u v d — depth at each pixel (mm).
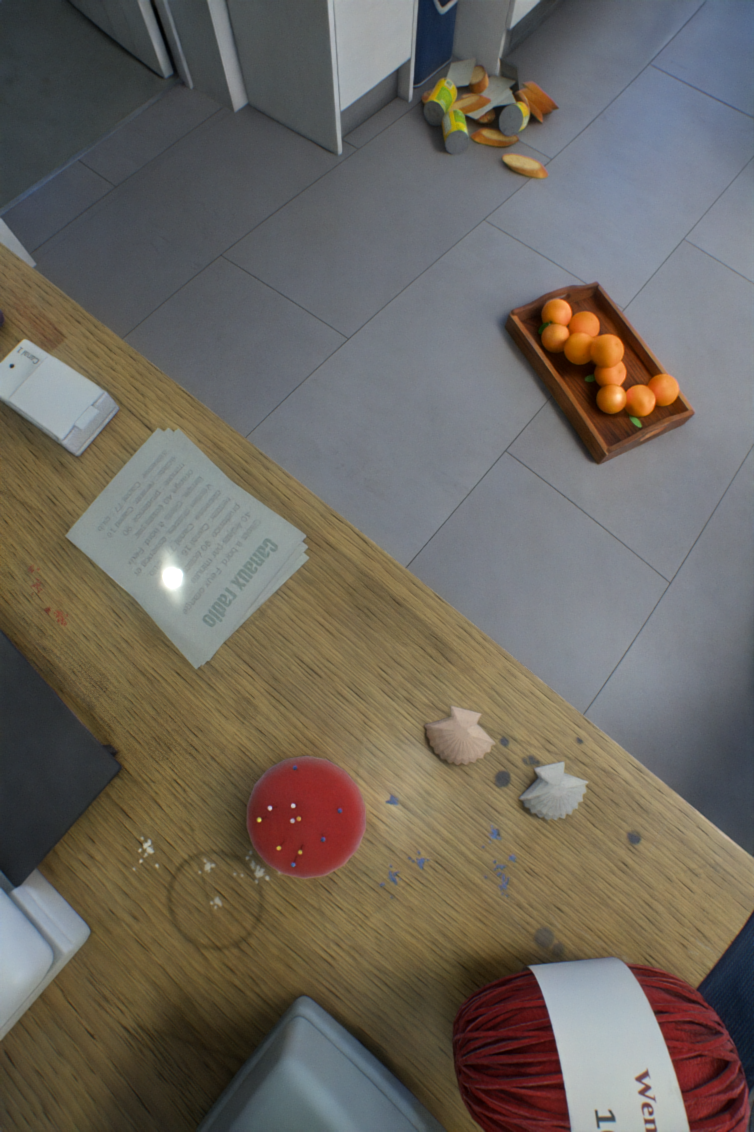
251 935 309
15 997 245
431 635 358
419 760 338
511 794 332
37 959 257
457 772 336
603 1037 232
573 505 1175
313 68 1277
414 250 1365
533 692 349
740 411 1248
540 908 313
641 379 1243
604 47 1609
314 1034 260
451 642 357
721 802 1011
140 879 316
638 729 1051
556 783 325
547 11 1616
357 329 1293
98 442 395
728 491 1190
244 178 1444
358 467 1195
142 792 331
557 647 1095
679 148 1494
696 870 318
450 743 333
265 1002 299
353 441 1212
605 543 1153
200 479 381
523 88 1559
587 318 1189
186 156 1471
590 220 1408
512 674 352
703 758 1034
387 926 311
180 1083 287
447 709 346
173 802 330
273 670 352
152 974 302
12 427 399
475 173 1452
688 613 1114
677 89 1559
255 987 301
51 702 316
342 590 366
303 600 364
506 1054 237
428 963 305
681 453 1213
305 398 1241
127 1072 288
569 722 344
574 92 1556
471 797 332
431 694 349
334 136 1415
